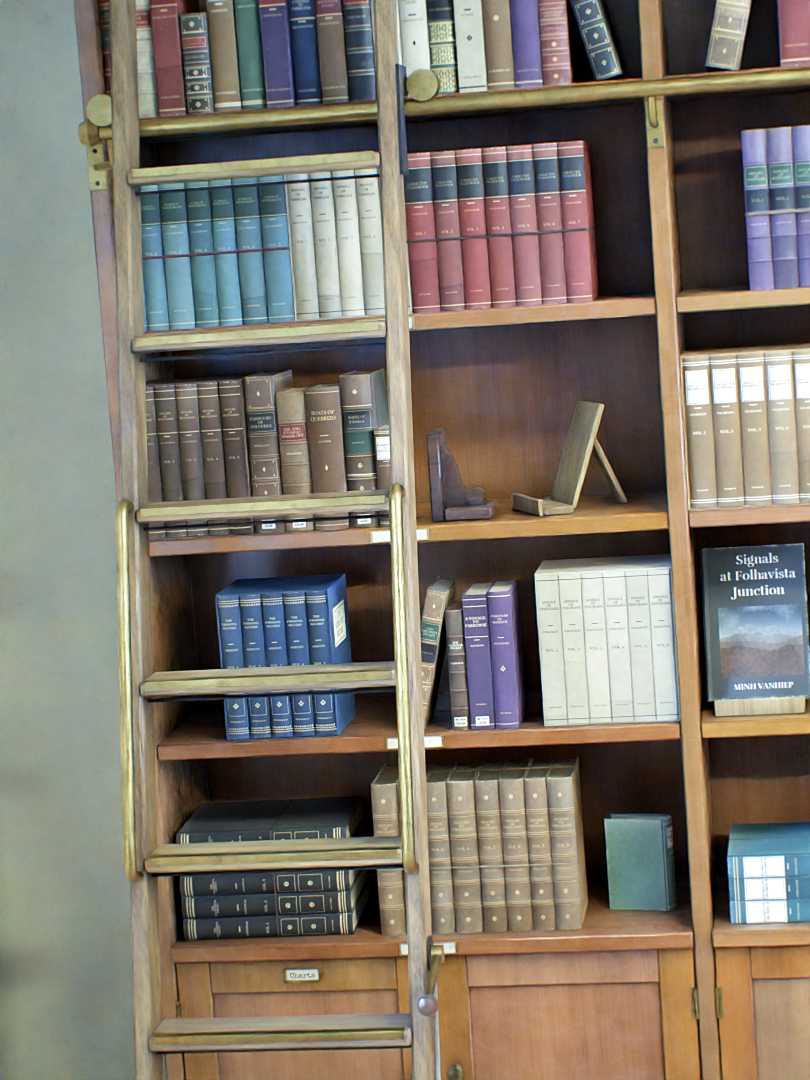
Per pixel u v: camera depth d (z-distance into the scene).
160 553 3.974
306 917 4.046
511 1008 3.997
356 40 3.838
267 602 3.972
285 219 3.902
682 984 3.945
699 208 4.110
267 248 3.904
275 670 3.632
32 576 4.379
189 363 4.262
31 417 4.342
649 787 4.247
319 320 3.892
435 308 3.880
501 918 3.993
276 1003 4.051
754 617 3.972
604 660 3.912
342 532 3.928
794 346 3.890
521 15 3.800
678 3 4.071
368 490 3.670
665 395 3.826
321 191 3.884
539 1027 3.995
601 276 4.146
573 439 4.015
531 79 3.811
